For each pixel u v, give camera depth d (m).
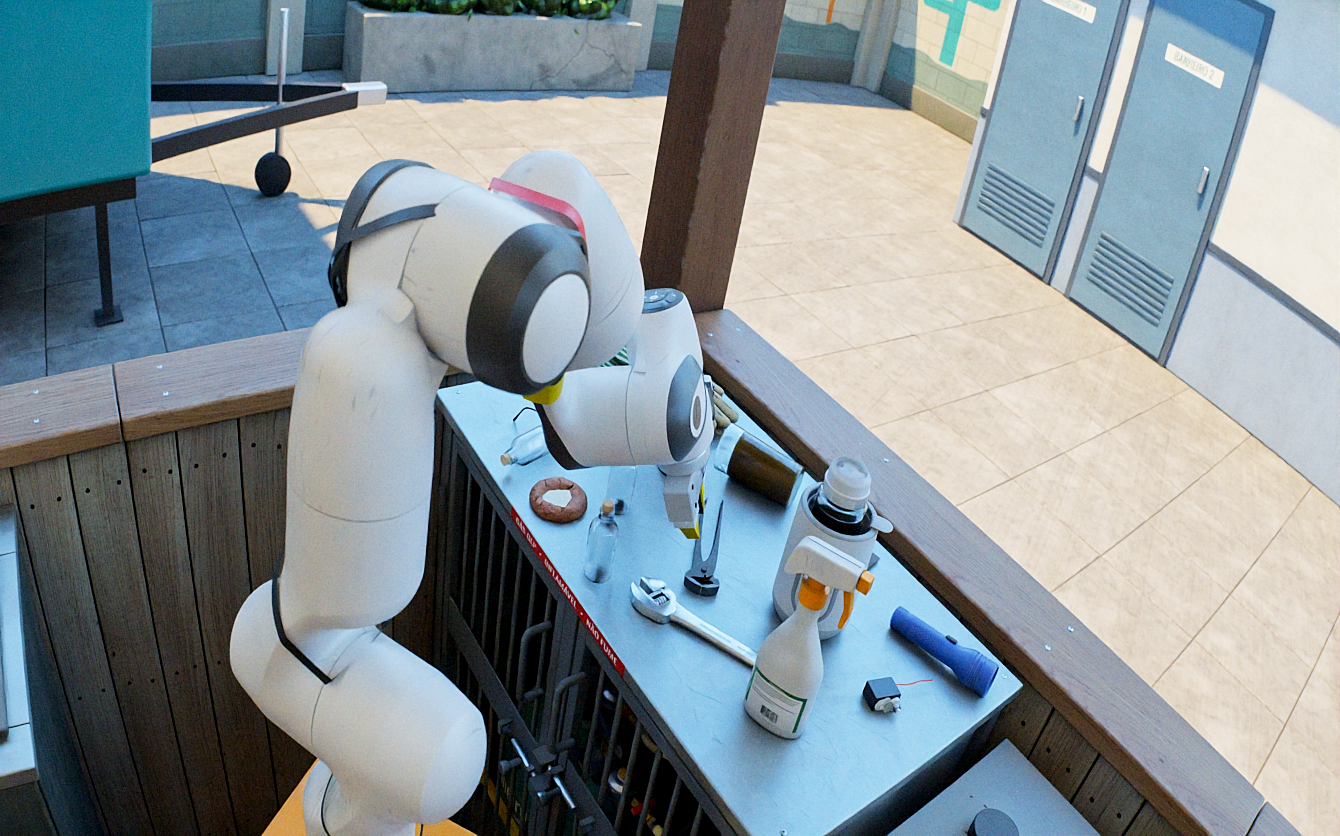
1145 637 3.023
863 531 1.170
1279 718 2.772
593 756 1.321
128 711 1.404
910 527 1.398
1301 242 4.349
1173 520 3.749
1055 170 5.670
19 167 2.540
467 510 1.489
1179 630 3.096
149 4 2.638
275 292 3.627
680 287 1.773
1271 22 4.219
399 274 0.605
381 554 0.612
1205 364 5.004
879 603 1.270
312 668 0.661
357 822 0.700
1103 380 4.822
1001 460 3.820
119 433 1.179
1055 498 3.668
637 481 1.379
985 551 1.388
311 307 3.593
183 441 1.275
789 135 7.313
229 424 1.316
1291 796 2.453
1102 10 5.148
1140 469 4.068
